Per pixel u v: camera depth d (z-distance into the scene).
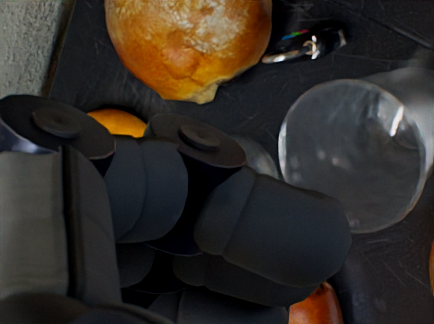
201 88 0.654
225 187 0.131
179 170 0.128
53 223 0.103
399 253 0.662
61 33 0.818
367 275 0.677
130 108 0.729
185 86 0.653
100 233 0.104
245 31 0.631
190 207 0.132
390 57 0.632
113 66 0.727
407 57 0.627
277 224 0.131
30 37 0.785
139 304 0.161
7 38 0.760
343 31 0.634
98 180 0.115
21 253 0.098
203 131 0.136
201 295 0.161
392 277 0.669
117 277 0.103
